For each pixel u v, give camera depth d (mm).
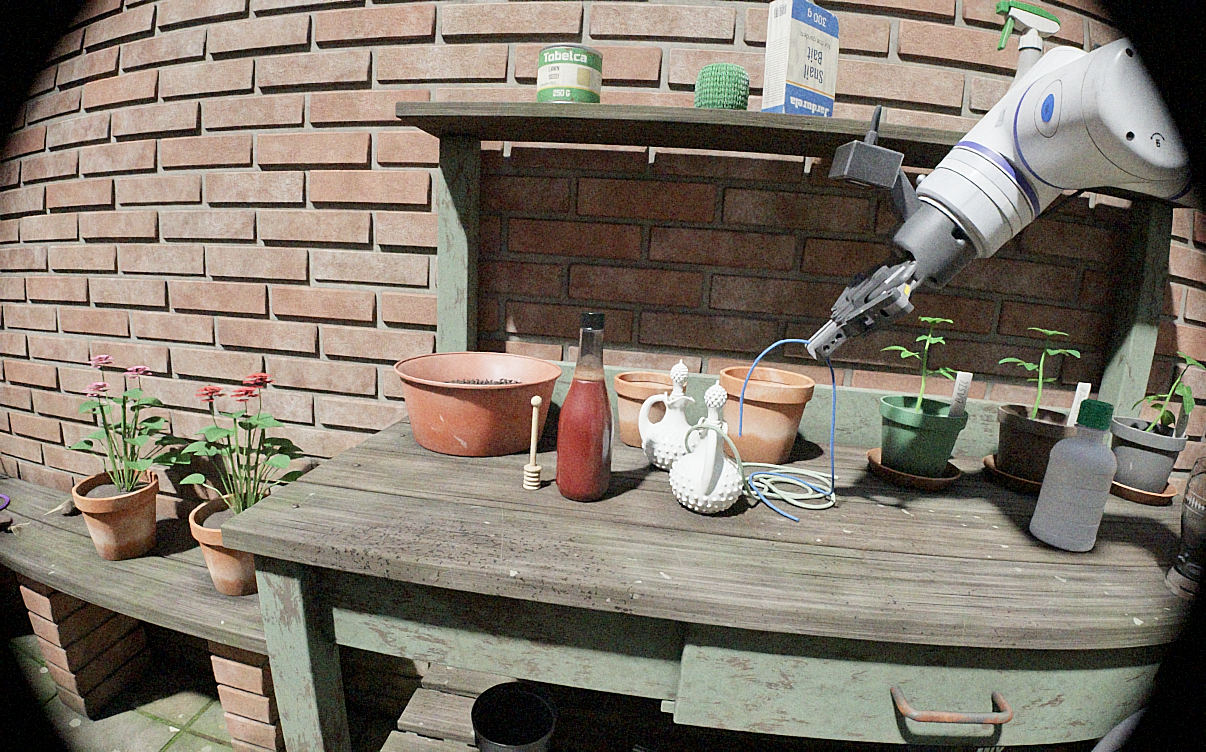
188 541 1099
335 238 1003
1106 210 817
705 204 907
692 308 955
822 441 900
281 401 1097
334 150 967
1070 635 416
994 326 892
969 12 783
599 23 867
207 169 1015
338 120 956
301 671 553
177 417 1142
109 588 904
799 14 693
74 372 1164
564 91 744
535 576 468
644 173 916
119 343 1126
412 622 547
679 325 956
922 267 481
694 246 926
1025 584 483
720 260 925
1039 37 662
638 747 866
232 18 942
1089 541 540
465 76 914
